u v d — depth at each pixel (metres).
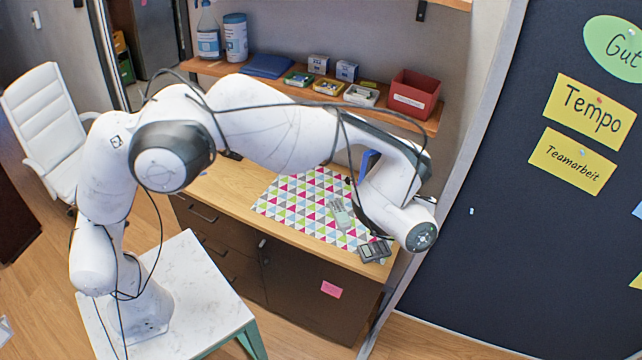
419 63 0.868
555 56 0.414
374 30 0.866
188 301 0.804
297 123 0.431
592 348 0.763
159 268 0.872
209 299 0.815
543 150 0.532
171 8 3.322
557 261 0.662
